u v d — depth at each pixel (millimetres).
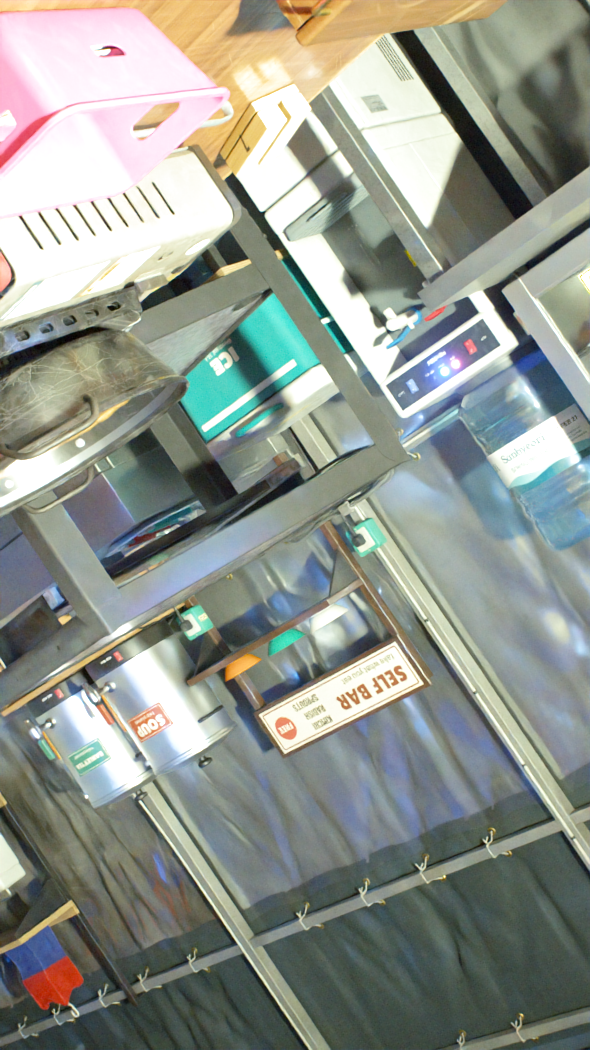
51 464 1528
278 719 4052
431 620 3765
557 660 3681
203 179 1348
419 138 3128
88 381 1288
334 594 3668
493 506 3631
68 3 980
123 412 1507
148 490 3406
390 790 4101
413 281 3182
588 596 3575
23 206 1025
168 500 3432
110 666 4004
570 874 3869
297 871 4406
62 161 1071
